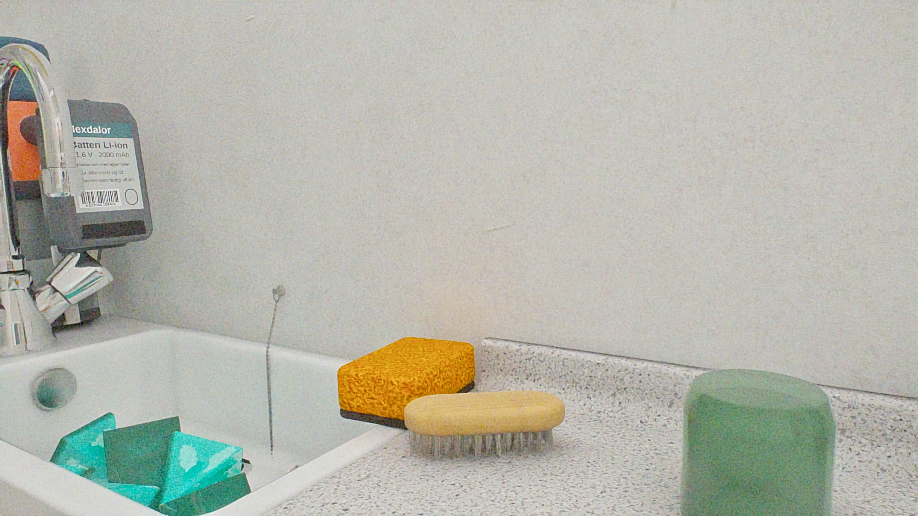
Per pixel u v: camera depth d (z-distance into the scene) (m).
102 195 0.589
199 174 0.639
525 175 0.443
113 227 0.595
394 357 0.434
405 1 0.480
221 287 0.641
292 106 0.557
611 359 0.415
